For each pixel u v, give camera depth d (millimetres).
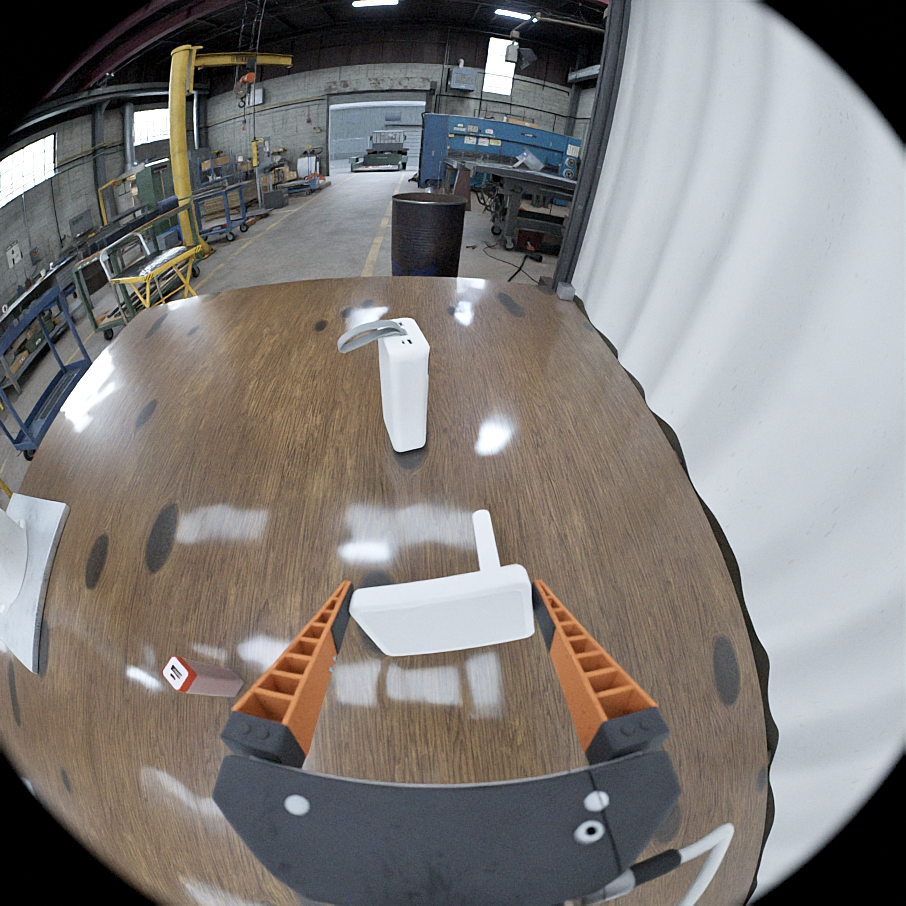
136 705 167
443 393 507
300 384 494
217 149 7330
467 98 7757
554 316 723
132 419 413
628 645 288
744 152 208
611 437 484
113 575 253
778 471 291
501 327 657
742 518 352
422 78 6698
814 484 235
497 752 218
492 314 690
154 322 625
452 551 349
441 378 530
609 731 69
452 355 574
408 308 675
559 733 230
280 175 6722
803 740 122
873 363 135
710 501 408
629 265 566
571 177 6404
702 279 386
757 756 161
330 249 2986
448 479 408
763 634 269
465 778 199
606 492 416
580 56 5702
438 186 6600
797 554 244
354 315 642
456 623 157
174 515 325
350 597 156
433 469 415
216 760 164
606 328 688
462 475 414
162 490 343
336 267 2629
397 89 7029
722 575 341
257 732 64
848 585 155
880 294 99
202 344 557
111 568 257
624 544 368
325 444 424
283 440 421
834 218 122
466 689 258
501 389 527
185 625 248
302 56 5193
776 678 220
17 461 924
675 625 300
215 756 167
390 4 3352
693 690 246
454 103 7915
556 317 721
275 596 292
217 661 234
